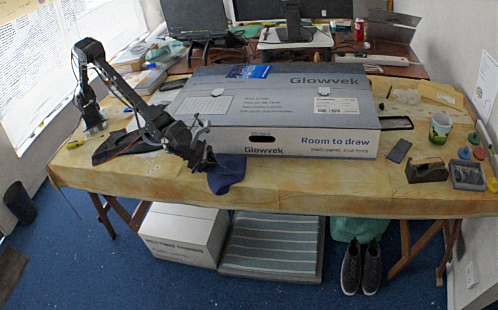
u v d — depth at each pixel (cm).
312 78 111.7
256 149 100.0
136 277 151.7
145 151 112.1
